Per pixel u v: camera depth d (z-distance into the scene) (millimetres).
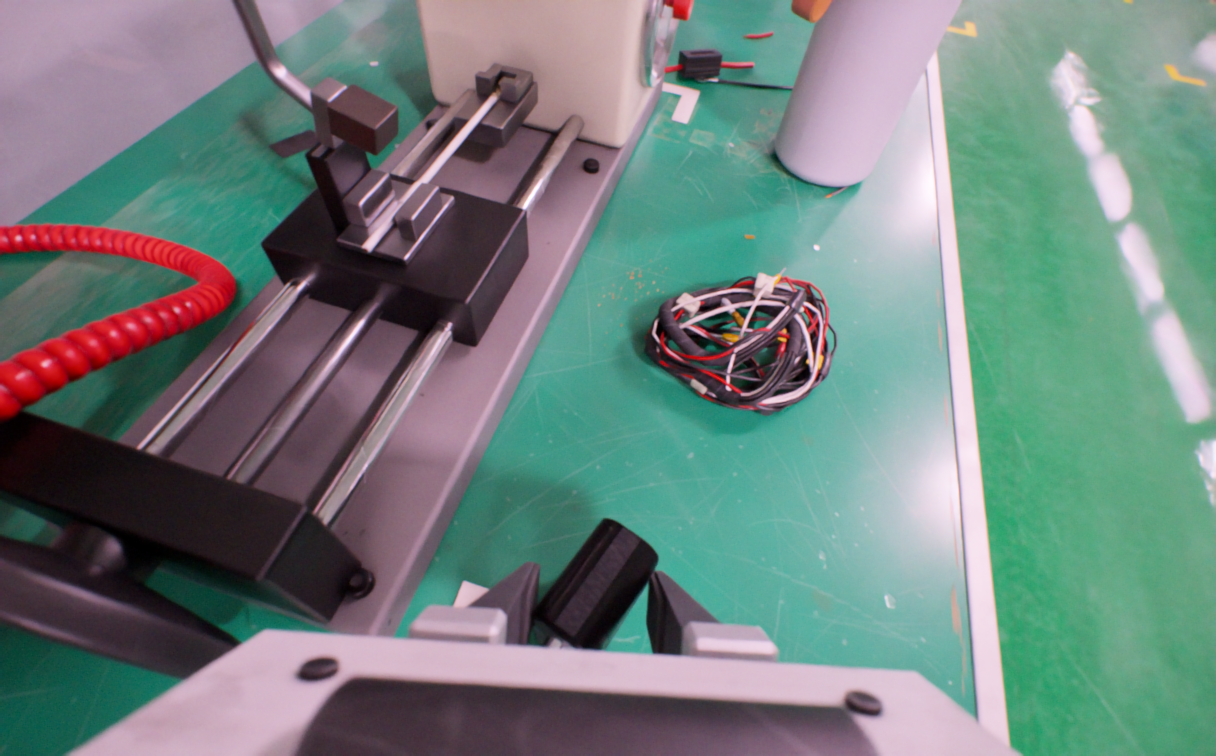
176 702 79
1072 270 1621
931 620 220
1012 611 1034
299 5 471
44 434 155
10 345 257
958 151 1944
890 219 368
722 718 65
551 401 264
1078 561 1102
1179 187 1930
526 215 258
